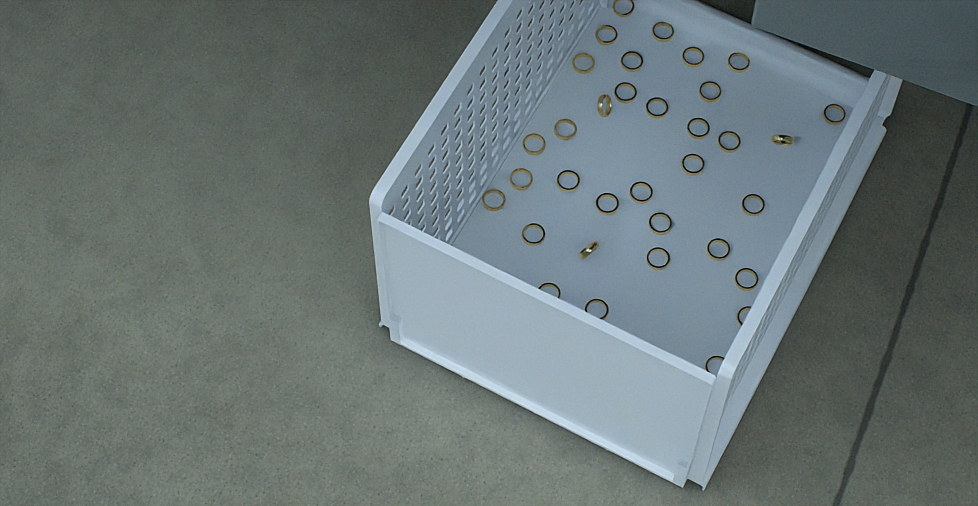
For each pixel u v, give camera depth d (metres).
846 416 1.561
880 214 1.653
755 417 1.560
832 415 1.561
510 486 1.531
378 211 1.395
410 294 1.495
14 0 1.761
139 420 1.557
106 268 1.625
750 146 1.677
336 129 1.693
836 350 1.590
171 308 1.607
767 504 1.524
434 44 1.737
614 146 1.676
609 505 1.523
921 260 1.631
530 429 1.555
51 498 1.523
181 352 1.587
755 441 1.550
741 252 1.625
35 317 1.602
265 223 1.647
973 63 0.930
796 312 1.607
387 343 1.592
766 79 1.711
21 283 1.617
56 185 1.664
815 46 0.974
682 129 1.685
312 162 1.676
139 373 1.577
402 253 1.433
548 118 1.690
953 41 0.921
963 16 0.901
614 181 1.659
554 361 1.456
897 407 1.565
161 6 1.757
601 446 1.541
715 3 1.761
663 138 1.680
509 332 1.454
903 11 0.917
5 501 1.521
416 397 1.568
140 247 1.635
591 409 1.500
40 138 1.688
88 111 1.702
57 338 1.592
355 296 1.613
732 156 1.672
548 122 1.688
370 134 1.690
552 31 1.630
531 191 1.654
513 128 1.657
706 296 1.605
